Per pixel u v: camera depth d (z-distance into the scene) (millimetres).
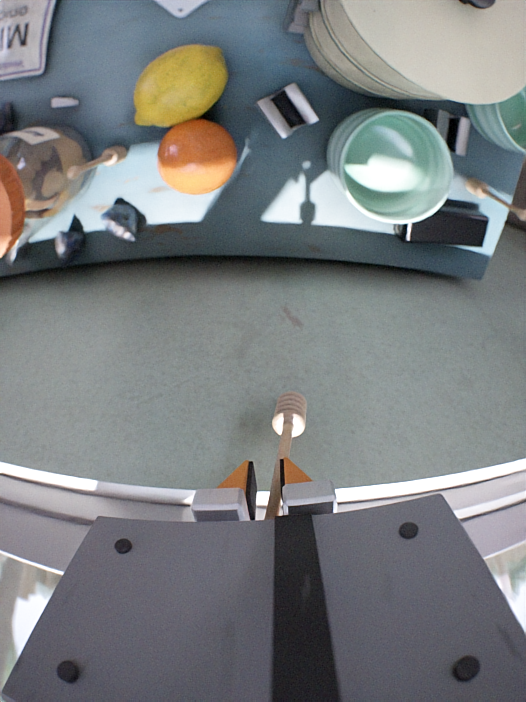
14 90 166
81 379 245
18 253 306
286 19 142
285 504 101
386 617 53
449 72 96
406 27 80
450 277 425
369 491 201
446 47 83
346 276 387
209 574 73
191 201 313
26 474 188
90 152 251
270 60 198
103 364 259
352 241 355
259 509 209
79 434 207
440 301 367
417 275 413
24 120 199
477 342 312
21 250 311
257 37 178
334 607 59
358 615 56
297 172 293
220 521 103
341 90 221
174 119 203
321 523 89
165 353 272
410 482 197
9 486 192
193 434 216
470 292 399
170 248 354
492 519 234
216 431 220
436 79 103
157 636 52
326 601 61
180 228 336
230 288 351
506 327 343
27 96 178
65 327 294
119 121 232
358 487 193
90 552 79
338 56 144
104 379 246
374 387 256
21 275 385
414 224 296
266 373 261
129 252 352
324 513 101
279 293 348
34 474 186
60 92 188
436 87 107
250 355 275
